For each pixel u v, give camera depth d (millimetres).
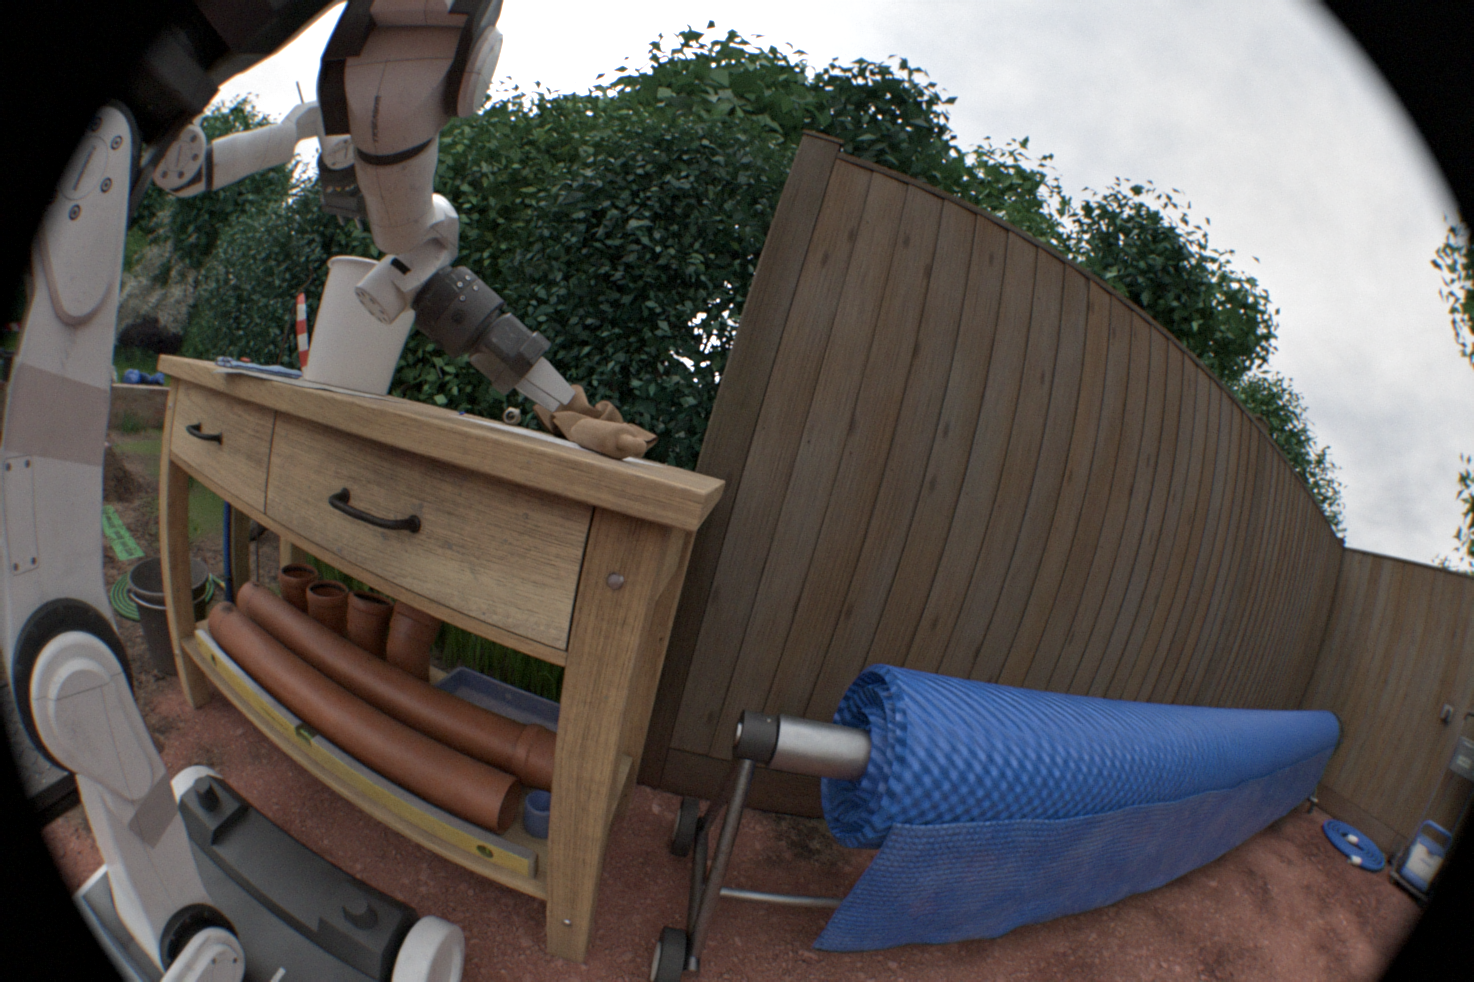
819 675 1042
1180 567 1067
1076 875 541
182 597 411
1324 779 798
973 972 556
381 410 335
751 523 995
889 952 634
